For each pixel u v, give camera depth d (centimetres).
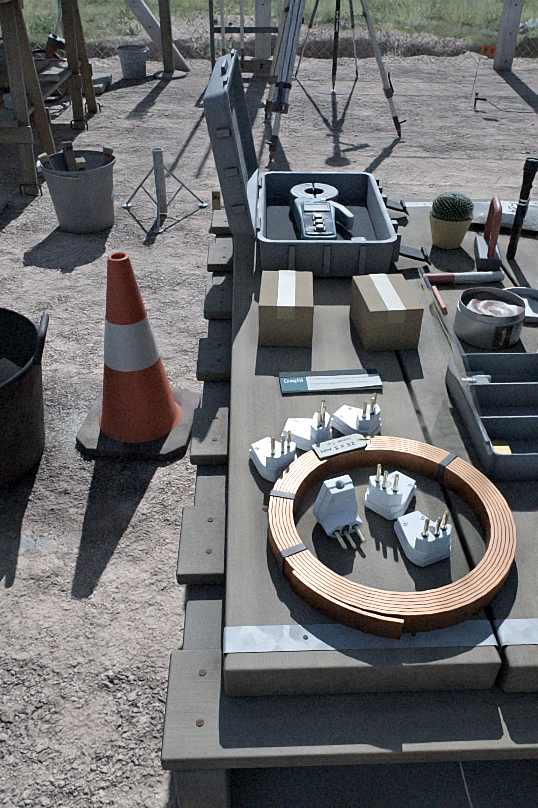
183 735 54.7
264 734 54.8
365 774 63.1
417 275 114.1
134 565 133.7
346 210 123.0
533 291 107.6
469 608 57.8
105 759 103.3
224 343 103.8
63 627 122.1
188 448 162.6
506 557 61.4
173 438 162.2
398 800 61.3
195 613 66.2
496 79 514.8
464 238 127.0
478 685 57.3
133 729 107.0
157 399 159.5
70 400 178.2
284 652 56.3
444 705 56.8
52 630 121.6
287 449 72.1
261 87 488.4
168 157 351.1
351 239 116.7
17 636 120.6
